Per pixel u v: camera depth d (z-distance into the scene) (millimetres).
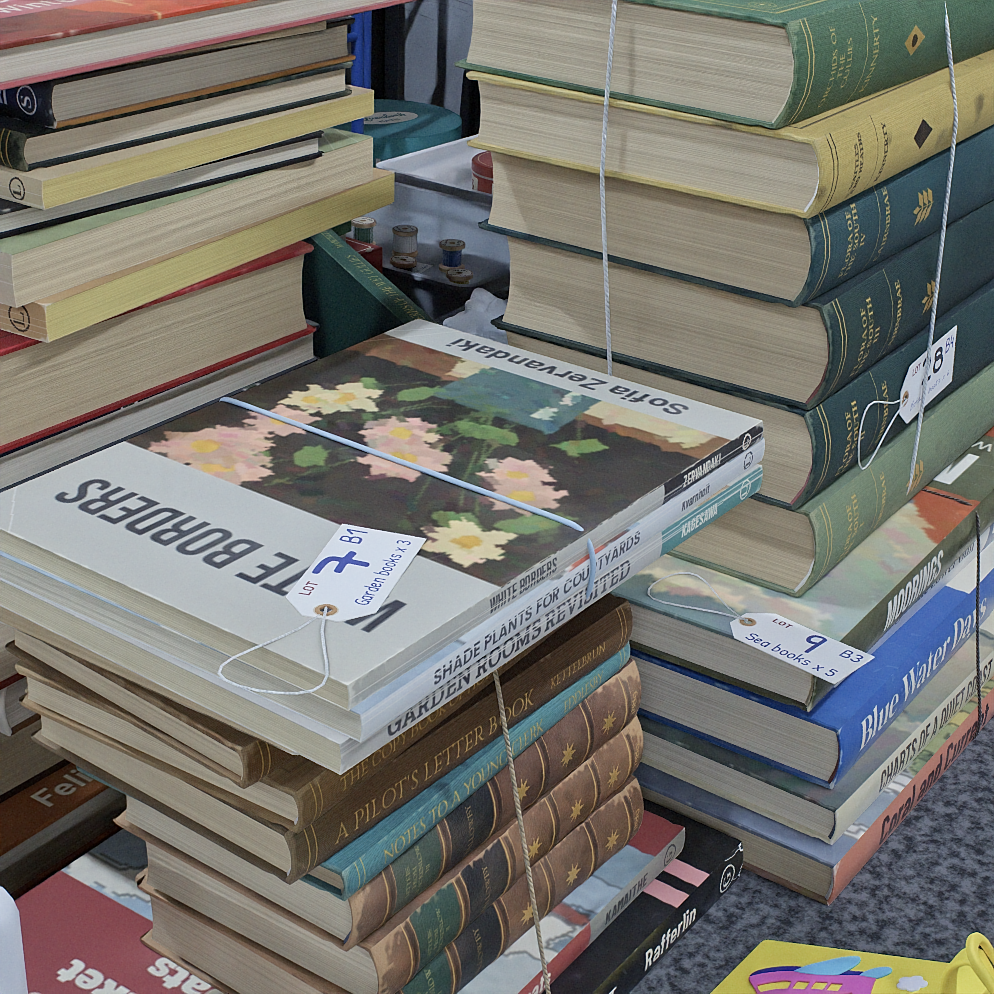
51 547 568
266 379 827
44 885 725
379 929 612
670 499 636
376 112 3751
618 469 638
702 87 678
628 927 735
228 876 631
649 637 770
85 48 660
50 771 804
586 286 772
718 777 818
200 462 631
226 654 528
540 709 662
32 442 714
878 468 802
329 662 509
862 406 764
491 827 650
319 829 562
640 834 771
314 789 549
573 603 594
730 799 815
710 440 664
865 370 773
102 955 688
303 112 802
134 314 740
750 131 669
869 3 692
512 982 683
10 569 581
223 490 611
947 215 797
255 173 786
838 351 715
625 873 746
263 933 641
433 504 606
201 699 539
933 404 854
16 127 695
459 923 644
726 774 815
